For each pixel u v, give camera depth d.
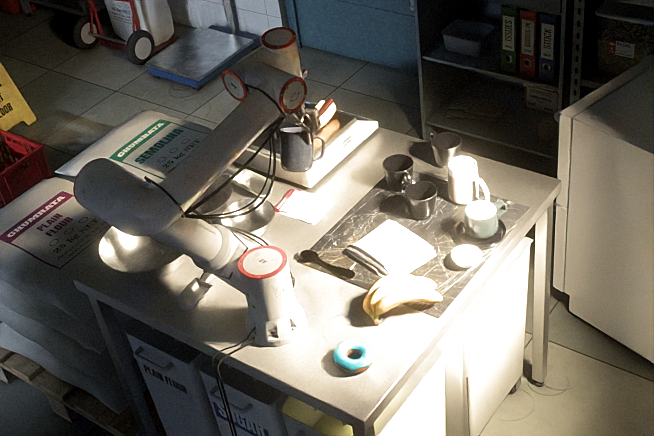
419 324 2.275
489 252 2.446
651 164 2.739
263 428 2.507
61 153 4.676
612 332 3.253
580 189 3.035
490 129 4.180
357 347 2.201
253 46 5.246
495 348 2.808
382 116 4.591
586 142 2.910
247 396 2.449
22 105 4.891
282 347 2.270
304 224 2.633
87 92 5.134
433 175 2.740
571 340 3.308
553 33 3.658
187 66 5.041
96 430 3.245
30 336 3.116
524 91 4.390
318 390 2.150
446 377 2.756
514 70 3.872
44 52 5.579
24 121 4.908
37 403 3.377
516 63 3.850
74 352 2.993
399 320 2.294
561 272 3.321
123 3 5.316
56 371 3.185
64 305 2.797
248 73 2.034
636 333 3.153
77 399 3.203
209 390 2.572
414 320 2.288
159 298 2.462
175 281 2.508
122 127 3.474
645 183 2.794
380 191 2.707
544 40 3.701
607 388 3.123
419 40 4.032
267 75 2.004
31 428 3.287
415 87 4.766
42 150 4.388
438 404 2.563
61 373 3.168
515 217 2.544
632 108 2.908
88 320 2.903
